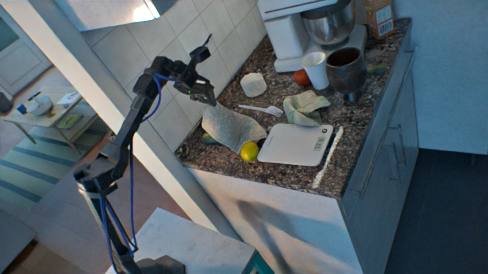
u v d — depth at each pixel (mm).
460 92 1519
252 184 1133
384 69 1162
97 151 3481
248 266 968
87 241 2573
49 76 6039
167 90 1202
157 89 879
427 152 1970
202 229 1111
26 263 2668
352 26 1274
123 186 2886
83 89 1078
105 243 2481
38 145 4135
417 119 1744
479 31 1296
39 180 3514
